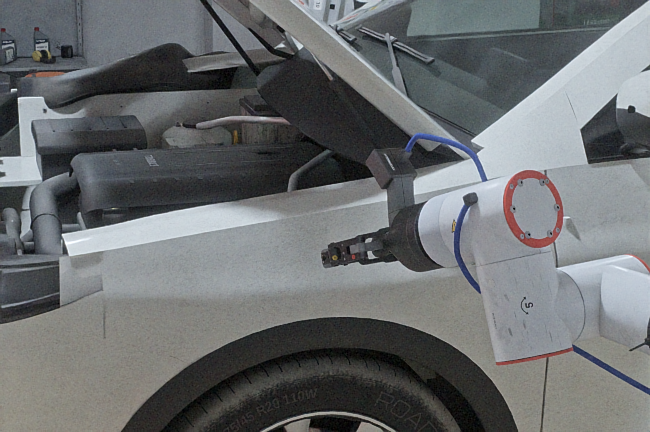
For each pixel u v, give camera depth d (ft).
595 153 9.688
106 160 11.803
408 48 11.474
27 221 14.756
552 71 15.339
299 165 11.762
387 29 14.981
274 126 13.595
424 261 4.782
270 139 13.620
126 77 14.161
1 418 9.022
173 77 14.265
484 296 4.505
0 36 32.352
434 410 9.580
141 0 33.621
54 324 8.753
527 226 4.406
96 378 8.892
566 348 4.438
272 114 13.536
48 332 8.766
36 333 8.766
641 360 9.980
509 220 4.364
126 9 33.581
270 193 11.381
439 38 15.295
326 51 9.231
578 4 20.324
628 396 10.076
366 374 9.362
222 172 11.539
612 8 20.491
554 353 4.404
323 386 9.267
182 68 14.359
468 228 4.517
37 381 8.879
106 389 8.919
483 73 15.141
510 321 4.422
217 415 9.140
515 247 4.422
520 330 4.408
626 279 4.509
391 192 4.956
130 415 8.996
